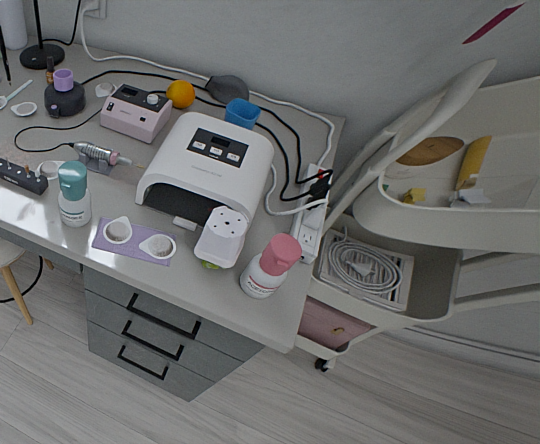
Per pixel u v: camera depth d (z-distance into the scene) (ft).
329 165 2.355
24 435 3.927
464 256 3.155
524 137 2.435
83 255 2.083
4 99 2.798
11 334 4.492
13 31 3.026
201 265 2.014
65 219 2.122
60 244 2.126
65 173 1.864
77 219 2.092
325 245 3.026
